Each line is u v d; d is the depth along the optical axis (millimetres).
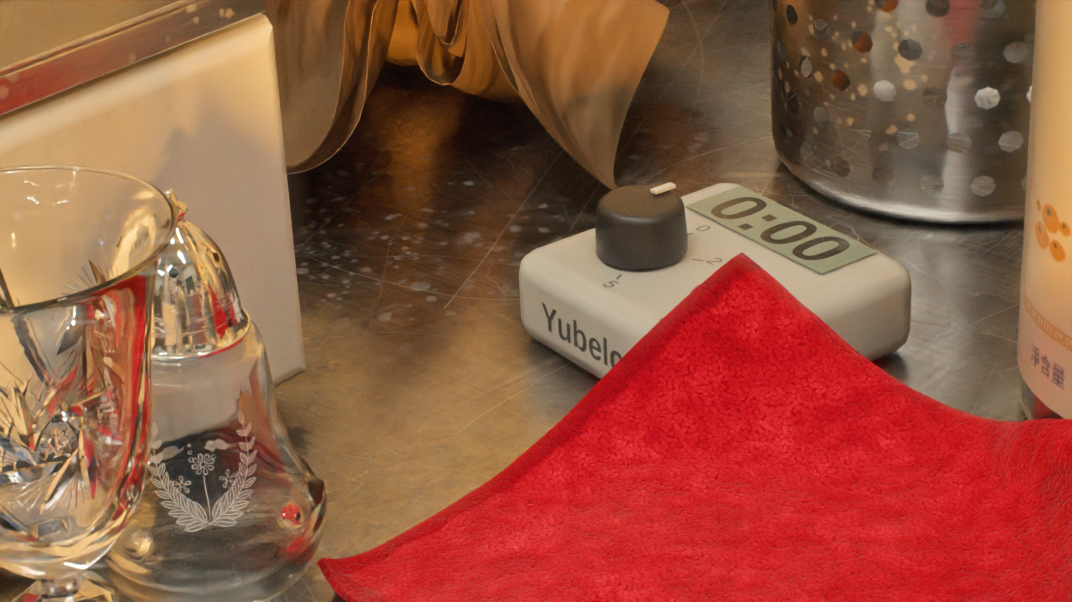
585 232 592
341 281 627
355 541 516
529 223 653
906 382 566
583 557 493
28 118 484
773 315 538
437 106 728
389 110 727
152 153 508
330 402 570
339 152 701
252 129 528
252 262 539
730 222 590
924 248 628
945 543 492
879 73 621
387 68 758
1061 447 488
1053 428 493
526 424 557
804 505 508
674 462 524
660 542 496
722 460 523
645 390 533
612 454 528
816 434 527
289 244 548
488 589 486
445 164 690
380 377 580
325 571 497
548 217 655
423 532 512
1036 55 485
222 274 471
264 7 523
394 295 618
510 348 590
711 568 487
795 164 659
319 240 649
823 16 627
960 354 577
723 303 538
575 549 497
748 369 534
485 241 644
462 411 564
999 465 506
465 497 522
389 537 517
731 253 577
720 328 536
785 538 497
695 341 535
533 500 519
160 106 506
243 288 540
